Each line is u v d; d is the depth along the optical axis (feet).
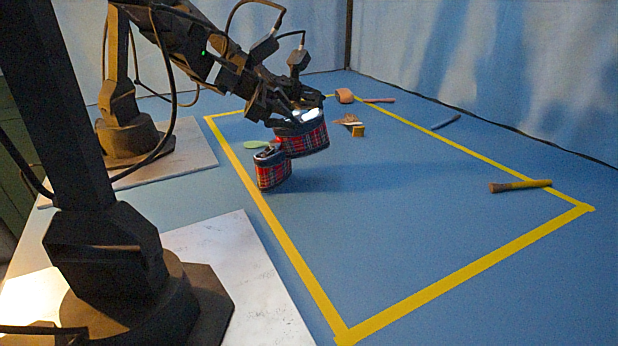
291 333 1.243
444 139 2.832
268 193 2.131
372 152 2.630
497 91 3.014
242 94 1.848
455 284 1.472
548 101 2.645
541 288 1.449
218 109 3.578
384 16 4.116
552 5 2.479
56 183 0.886
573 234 1.755
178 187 2.205
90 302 1.068
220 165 2.468
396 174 2.324
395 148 2.689
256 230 1.811
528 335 1.258
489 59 3.029
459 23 3.215
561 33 2.461
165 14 1.270
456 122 3.173
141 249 0.967
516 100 2.922
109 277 1.020
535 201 2.022
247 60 1.778
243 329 1.260
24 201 4.332
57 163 0.857
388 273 1.533
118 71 2.241
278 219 1.894
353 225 1.840
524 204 1.996
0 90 3.670
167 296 1.086
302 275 1.528
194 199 2.080
